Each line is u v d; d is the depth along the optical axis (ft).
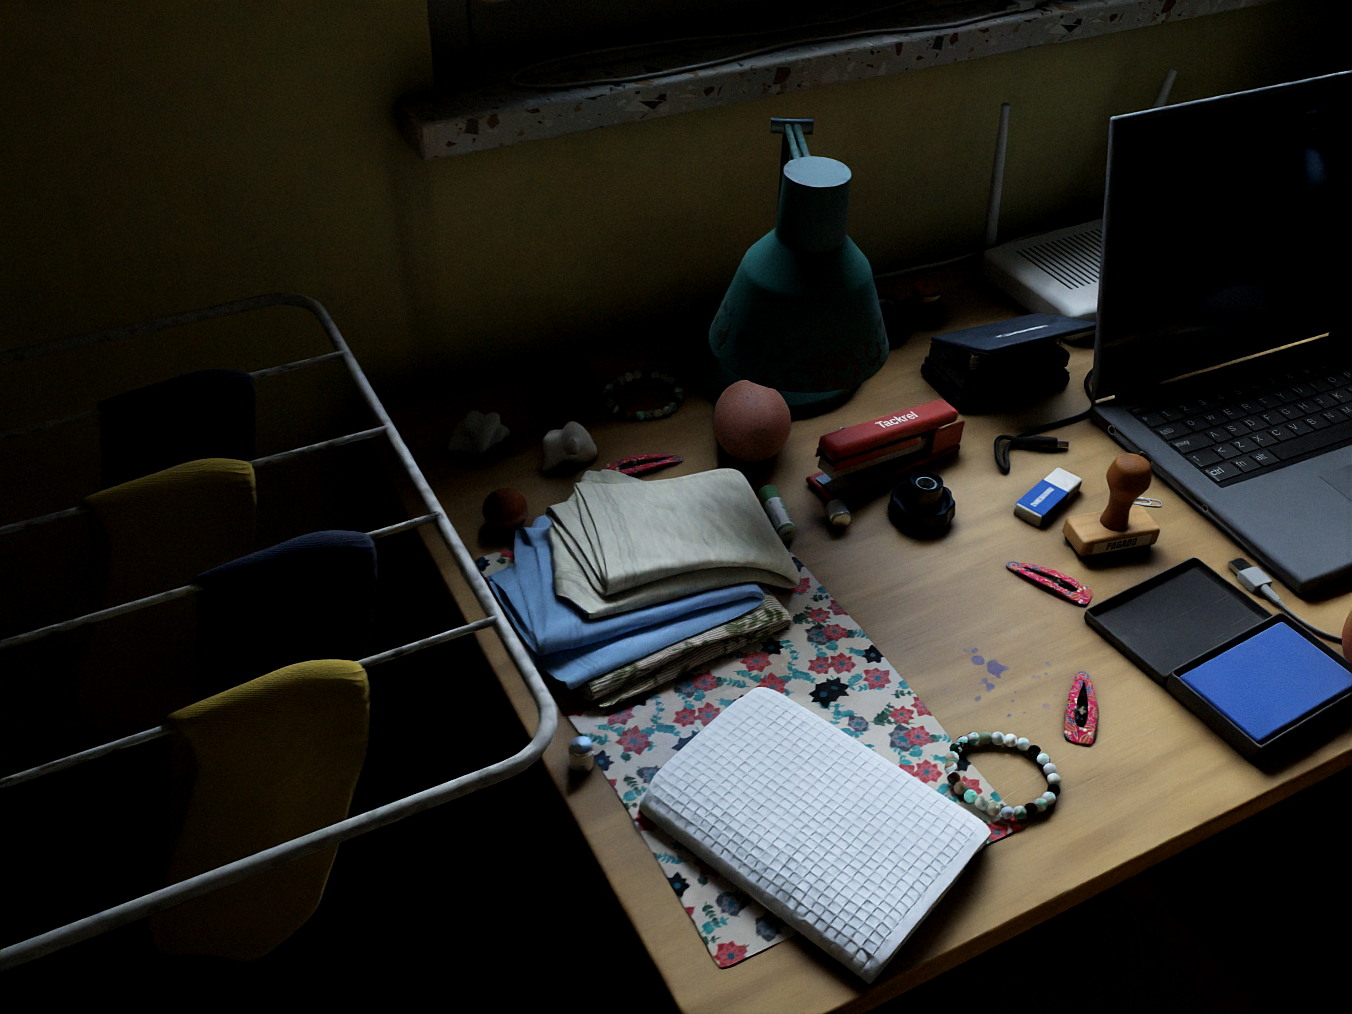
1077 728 2.610
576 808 2.440
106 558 2.318
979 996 3.131
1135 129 3.106
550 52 3.214
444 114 2.922
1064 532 3.051
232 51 2.753
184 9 2.659
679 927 2.255
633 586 2.734
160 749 3.844
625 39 3.296
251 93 2.824
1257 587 2.935
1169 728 2.635
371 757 4.306
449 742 3.501
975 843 2.333
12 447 3.054
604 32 3.293
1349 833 4.530
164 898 1.644
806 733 2.508
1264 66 4.337
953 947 2.243
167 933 2.085
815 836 2.326
